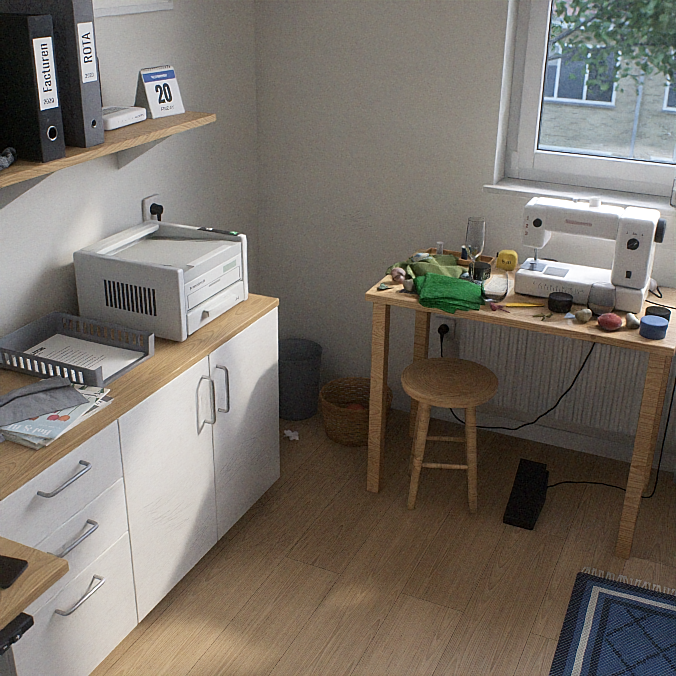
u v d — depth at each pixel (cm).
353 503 305.8
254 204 356.9
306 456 333.1
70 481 197.5
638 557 280.6
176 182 304.9
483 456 334.7
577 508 304.6
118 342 246.7
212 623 251.3
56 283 259.3
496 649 243.4
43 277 253.8
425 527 293.8
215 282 260.2
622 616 255.0
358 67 320.5
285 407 355.0
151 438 230.6
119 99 269.5
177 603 258.6
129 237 268.1
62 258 259.6
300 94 334.0
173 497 246.1
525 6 301.1
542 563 277.4
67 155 212.2
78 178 259.5
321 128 335.4
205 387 250.9
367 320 357.6
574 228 269.4
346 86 325.1
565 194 304.9
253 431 283.4
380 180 333.0
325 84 328.3
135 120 248.0
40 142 202.7
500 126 309.4
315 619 253.4
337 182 340.9
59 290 261.0
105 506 217.5
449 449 339.0
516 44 306.9
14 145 206.4
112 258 249.7
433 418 360.7
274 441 299.1
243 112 336.2
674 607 258.6
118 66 266.2
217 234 272.4
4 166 197.9
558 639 246.8
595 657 240.2
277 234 360.8
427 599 261.7
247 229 355.5
